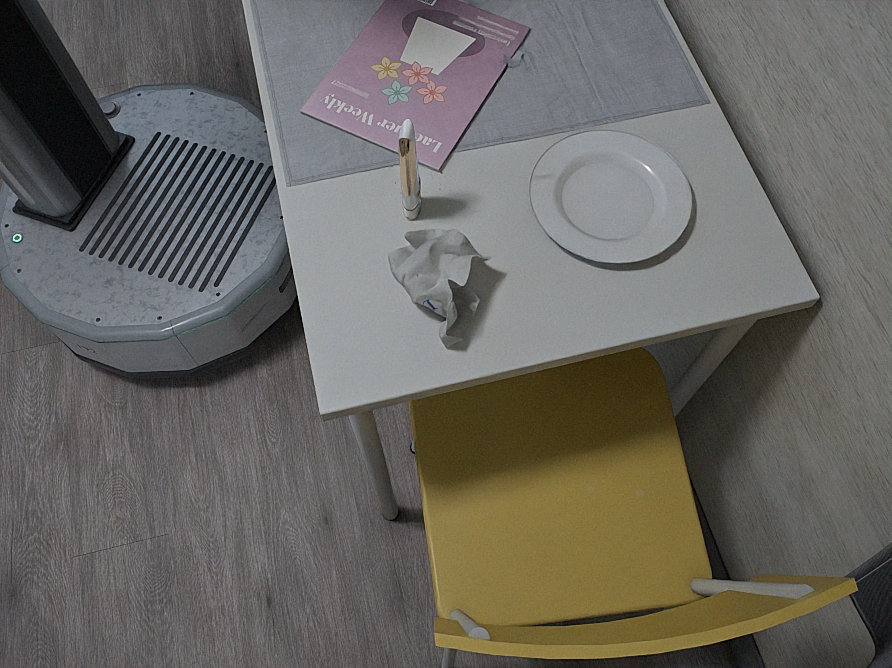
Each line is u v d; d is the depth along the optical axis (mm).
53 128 1374
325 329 874
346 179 965
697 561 1035
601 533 1052
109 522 1512
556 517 1061
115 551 1487
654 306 884
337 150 984
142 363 1512
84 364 1661
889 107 728
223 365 1616
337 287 897
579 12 1088
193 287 1444
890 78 719
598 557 1038
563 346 863
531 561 1036
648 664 1395
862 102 762
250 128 1610
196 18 2113
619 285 897
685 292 892
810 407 977
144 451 1575
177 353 1479
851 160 797
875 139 756
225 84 2008
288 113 1012
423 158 969
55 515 1518
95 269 1462
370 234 929
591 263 910
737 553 1297
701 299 888
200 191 1539
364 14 1090
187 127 1612
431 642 1413
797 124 873
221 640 1416
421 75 1029
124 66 2037
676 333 876
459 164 975
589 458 1098
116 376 1648
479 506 1069
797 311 958
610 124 1002
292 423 1600
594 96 1020
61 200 1460
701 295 890
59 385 1639
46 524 1511
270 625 1427
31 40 1262
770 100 914
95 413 1611
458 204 948
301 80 1037
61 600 1448
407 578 1463
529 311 882
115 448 1578
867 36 736
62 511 1522
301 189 959
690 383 1184
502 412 1129
